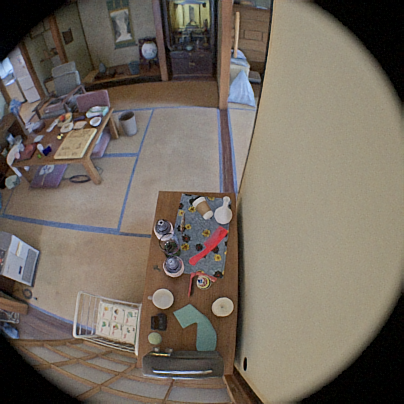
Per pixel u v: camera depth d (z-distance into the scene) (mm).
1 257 1183
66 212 1950
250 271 732
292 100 368
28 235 1804
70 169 2282
